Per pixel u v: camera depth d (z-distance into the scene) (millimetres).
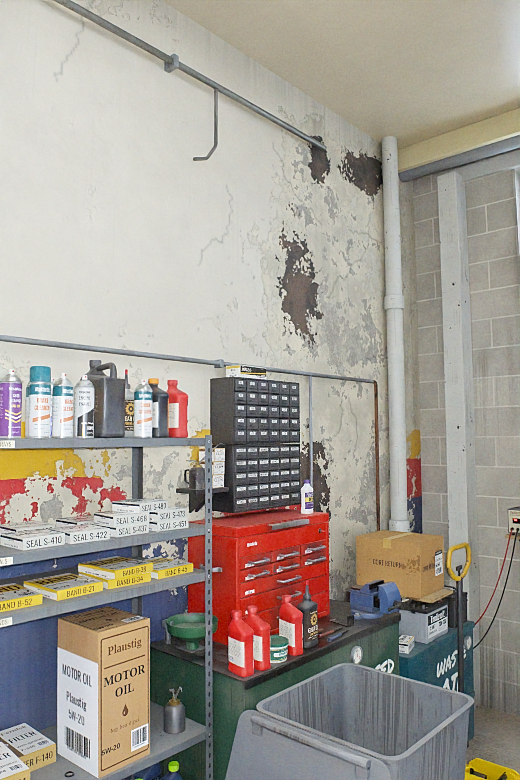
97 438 1947
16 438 1746
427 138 4272
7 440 1726
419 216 4626
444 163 4277
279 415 3097
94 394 2096
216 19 3021
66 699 2014
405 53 3301
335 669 2372
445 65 3407
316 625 2561
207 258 3007
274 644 2351
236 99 3148
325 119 3847
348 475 3798
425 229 4586
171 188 2859
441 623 3346
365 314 4055
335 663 2598
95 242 2532
